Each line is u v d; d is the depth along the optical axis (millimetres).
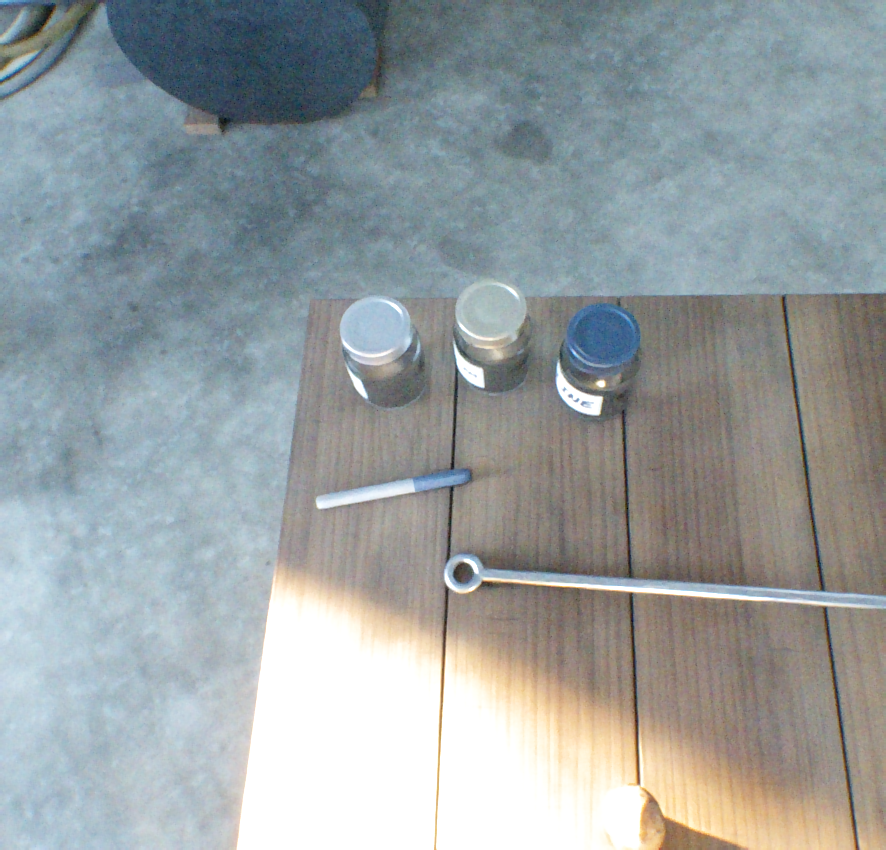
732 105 1948
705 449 712
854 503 682
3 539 1680
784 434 711
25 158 2092
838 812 595
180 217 1969
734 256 1783
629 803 579
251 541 1628
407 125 2017
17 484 1726
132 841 1431
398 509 717
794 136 1895
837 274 1743
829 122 1902
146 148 2067
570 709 639
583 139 1949
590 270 1803
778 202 1828
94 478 1715
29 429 1776
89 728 1514
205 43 1789
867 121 1893
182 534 1648
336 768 638
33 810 1466
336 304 807
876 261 1746
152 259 1927
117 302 1888
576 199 1882
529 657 657
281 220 1937
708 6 2080
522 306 671
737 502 691
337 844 617
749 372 737
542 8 2132
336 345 788
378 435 747
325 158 2000
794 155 1874
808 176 1848
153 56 1834
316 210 1939
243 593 1588
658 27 2068
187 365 1803
